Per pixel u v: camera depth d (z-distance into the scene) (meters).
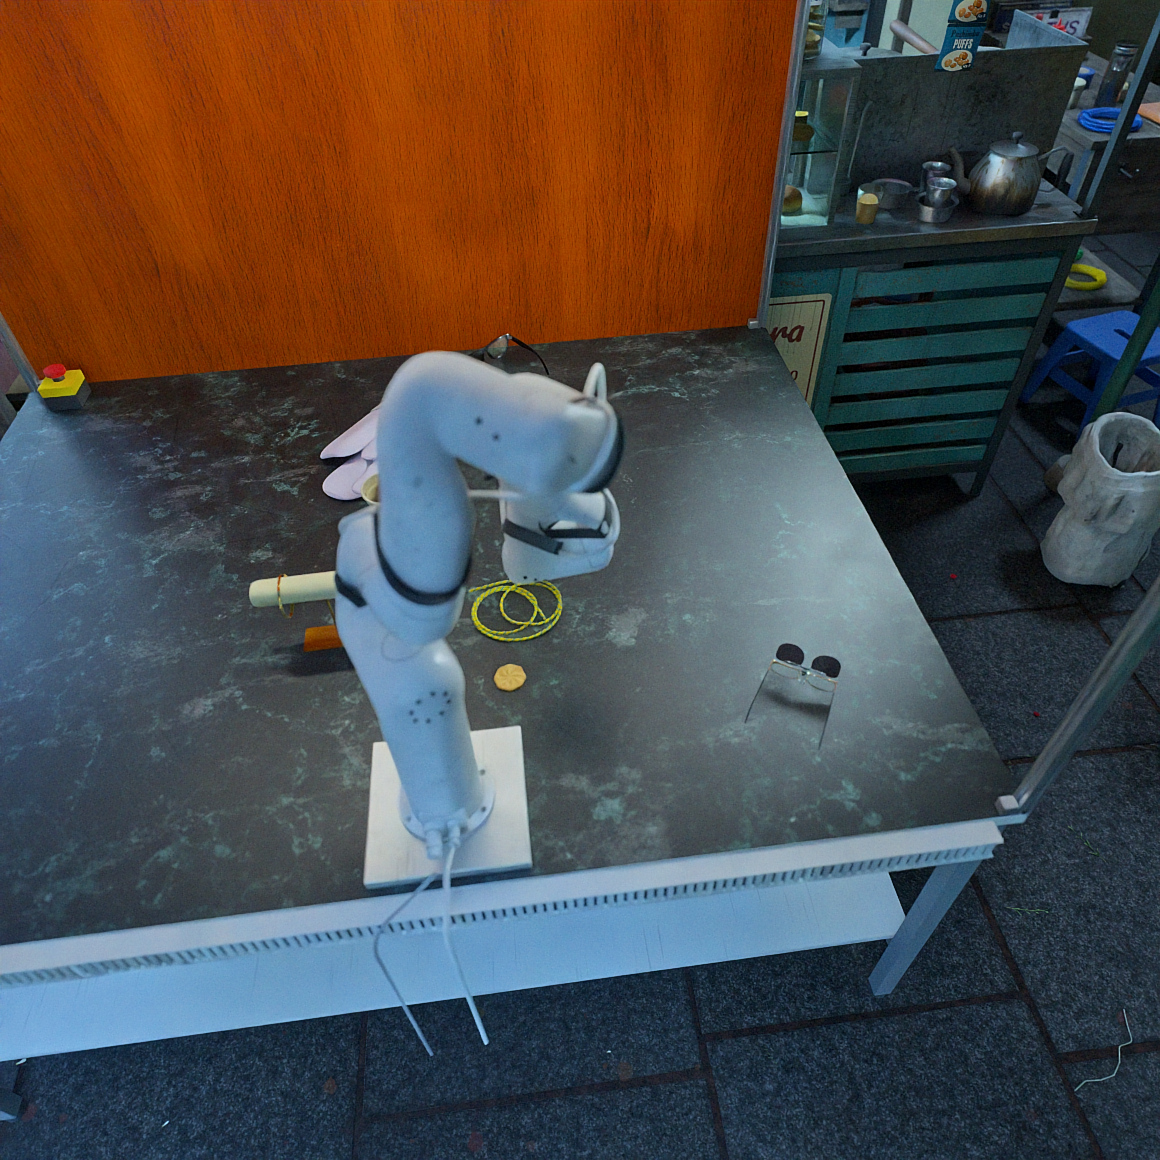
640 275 1.821
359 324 1.822
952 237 1.961
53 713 1.211
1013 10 3.054
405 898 1.007
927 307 2.105
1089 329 2.700
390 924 1.001
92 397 1.800
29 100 1.454
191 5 1.387
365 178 1.611
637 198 1.702
